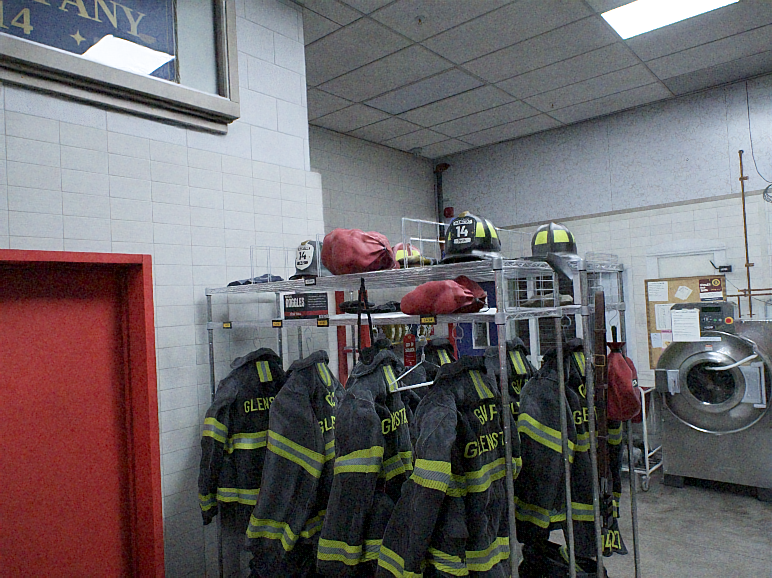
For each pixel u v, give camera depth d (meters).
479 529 2.023
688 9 4.168
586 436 2.578
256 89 3.498
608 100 6.033
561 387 2.281
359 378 2.391
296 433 2.534
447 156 8.001
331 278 2.454
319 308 2.695
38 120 2.534
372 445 2.198
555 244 2.538
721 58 5.074
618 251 6.483
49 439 2.694
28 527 2.607
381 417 2.363
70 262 2.620
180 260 3.035
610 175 6.531
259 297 3.427
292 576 2.878
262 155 3.505
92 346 2.869
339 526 2.244
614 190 6.503
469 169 7.766
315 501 2.544
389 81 5.213
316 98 5.543
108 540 2.878
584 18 4.205
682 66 5.212
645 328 6.306
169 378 2.950
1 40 2.329
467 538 2.036
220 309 3.212
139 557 2.935
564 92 5.724
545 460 2.483
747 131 5.647
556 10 4.073
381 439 2.210
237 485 2.887
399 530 2.056
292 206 3.672
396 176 7.481
